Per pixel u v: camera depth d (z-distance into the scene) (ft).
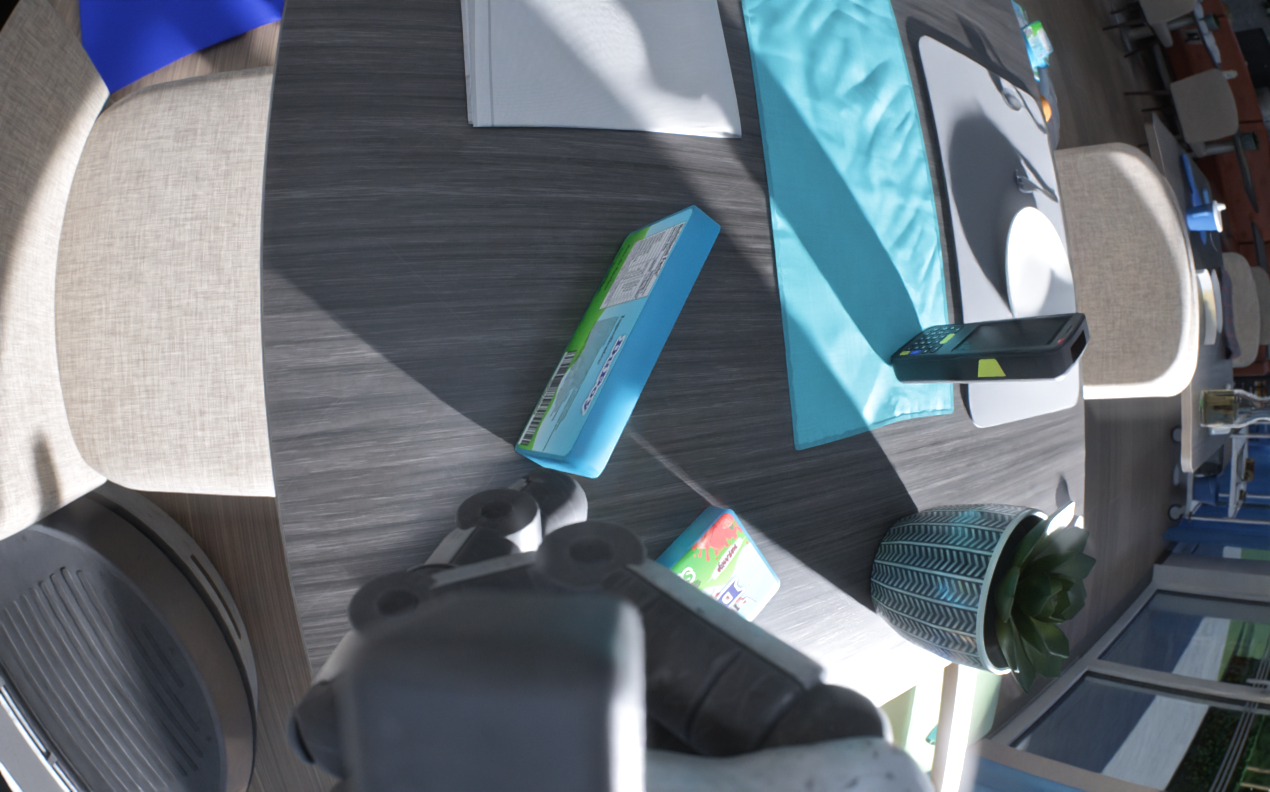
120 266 1.494
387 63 1.070
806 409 1.560
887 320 1.716
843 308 1.628
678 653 0.365
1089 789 4.558
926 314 1.810
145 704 1.866
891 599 1.564
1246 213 11.605
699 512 1.409
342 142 1.038
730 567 1.375
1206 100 8.287
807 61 1.599
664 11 1.352
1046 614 1.291
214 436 1.676
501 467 1.196
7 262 1.069
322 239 1.029
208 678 2.066
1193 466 3.833
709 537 1.347
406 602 0.396
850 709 0.318
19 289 1.148
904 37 1.848
